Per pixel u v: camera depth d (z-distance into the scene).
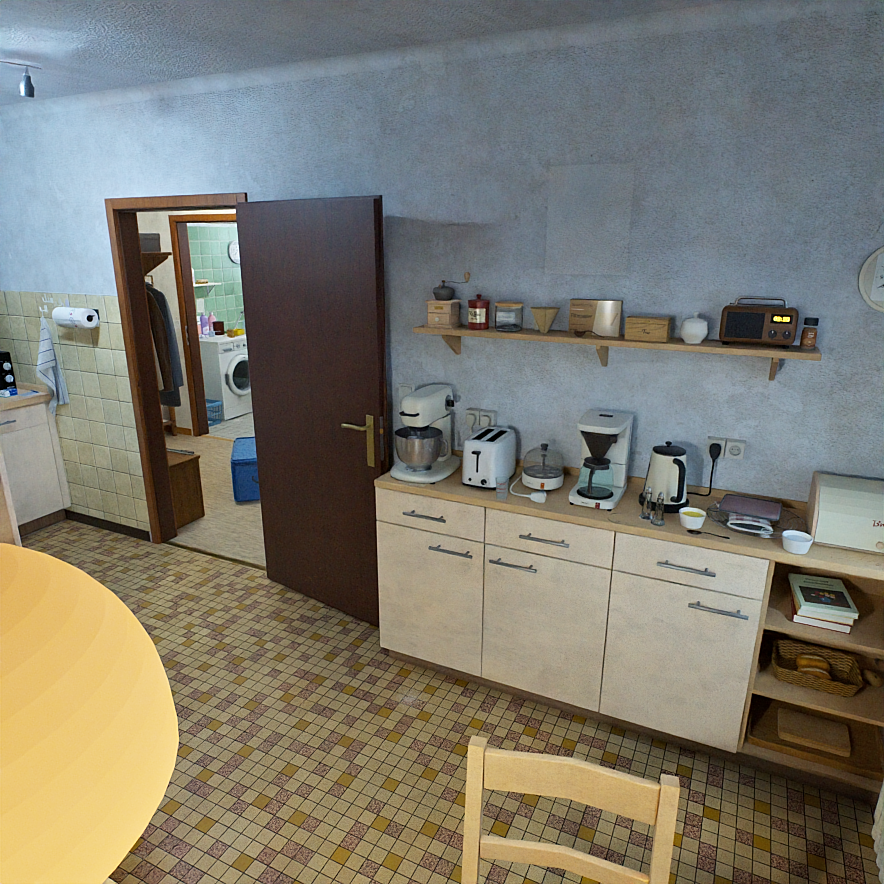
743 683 2.231
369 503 3.038
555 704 2.668
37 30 2.326
